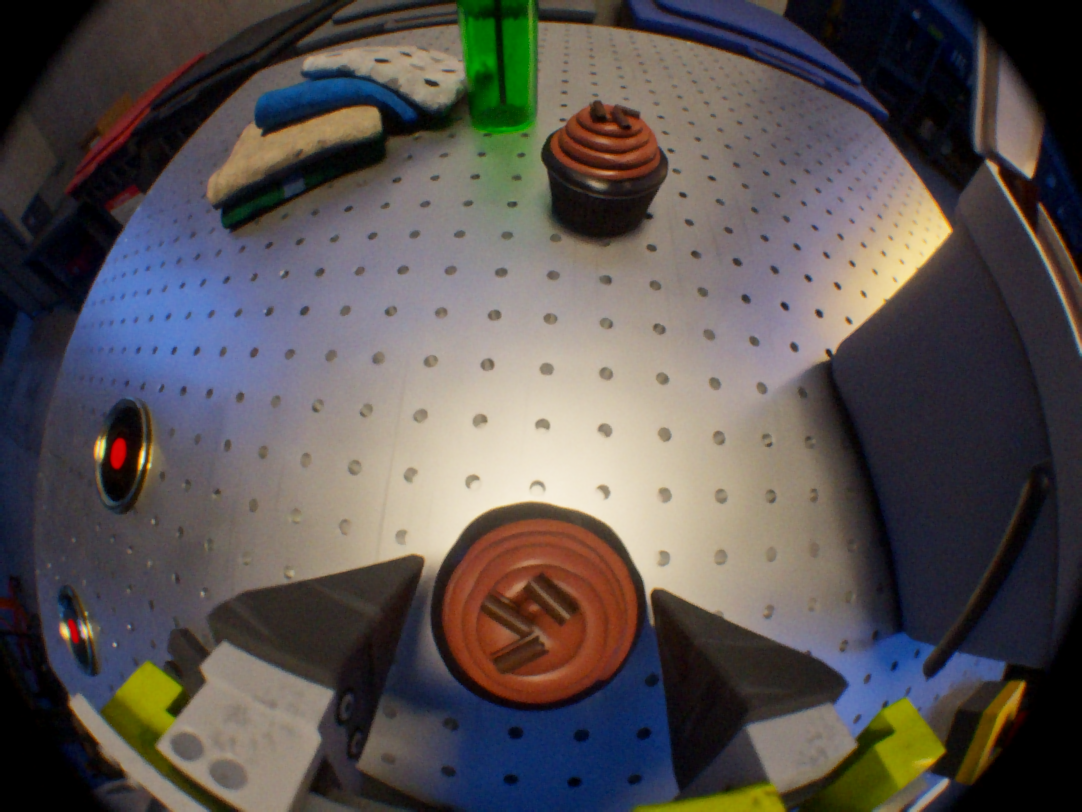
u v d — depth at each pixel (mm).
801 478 148
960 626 60
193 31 568
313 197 213
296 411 161
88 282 1185
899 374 112
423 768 107
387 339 173
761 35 389
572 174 161
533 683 78
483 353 170
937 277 79
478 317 177
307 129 194
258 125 192
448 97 213
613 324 175
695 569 137
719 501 153
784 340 173
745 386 164
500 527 108
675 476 151
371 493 149
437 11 411
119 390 167
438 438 157
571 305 178
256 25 579
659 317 176
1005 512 53
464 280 184
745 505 145
